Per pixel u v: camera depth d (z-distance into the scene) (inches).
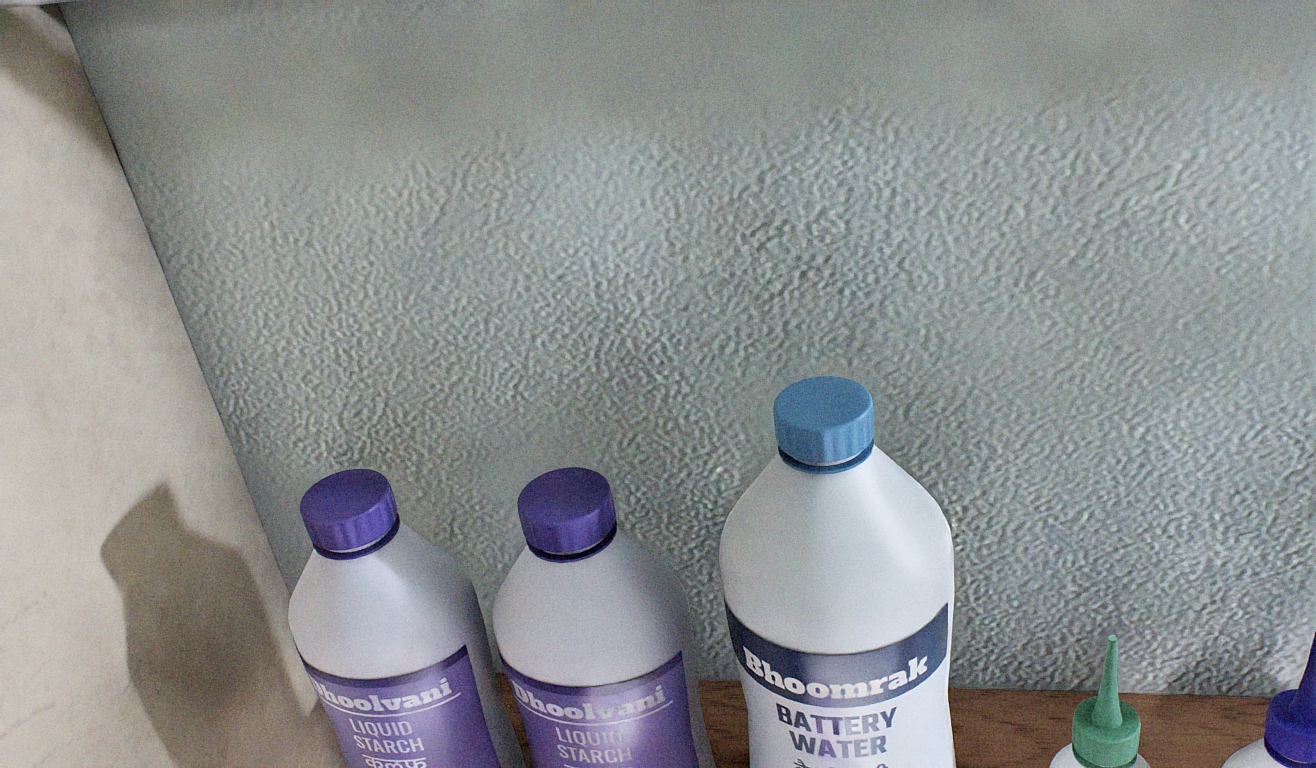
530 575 19.28
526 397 23.05
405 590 19.93
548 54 19.35
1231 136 18.21
